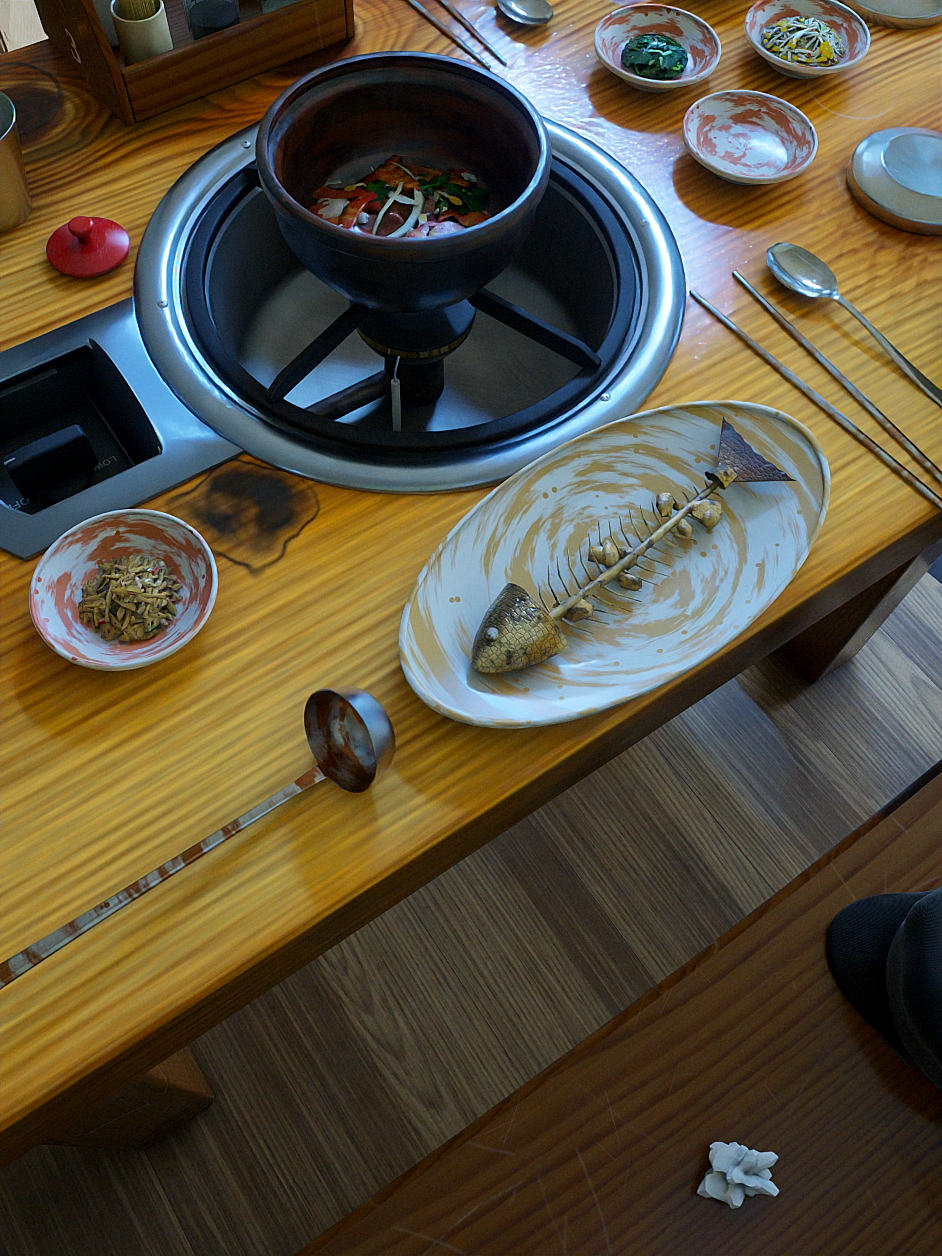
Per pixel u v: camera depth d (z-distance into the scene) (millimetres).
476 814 536
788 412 667
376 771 502
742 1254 686
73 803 526
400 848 522
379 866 518
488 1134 714
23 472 637
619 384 664
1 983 457
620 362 680
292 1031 1148
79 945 494
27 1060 469
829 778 1315
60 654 540
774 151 774
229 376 659
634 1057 741
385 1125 1107
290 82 802
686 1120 723
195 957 494
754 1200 702
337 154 694
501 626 546
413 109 689
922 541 687
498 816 567
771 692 1368
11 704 550
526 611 548
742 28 859
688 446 632
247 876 513
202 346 678
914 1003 705
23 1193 1064
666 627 578
